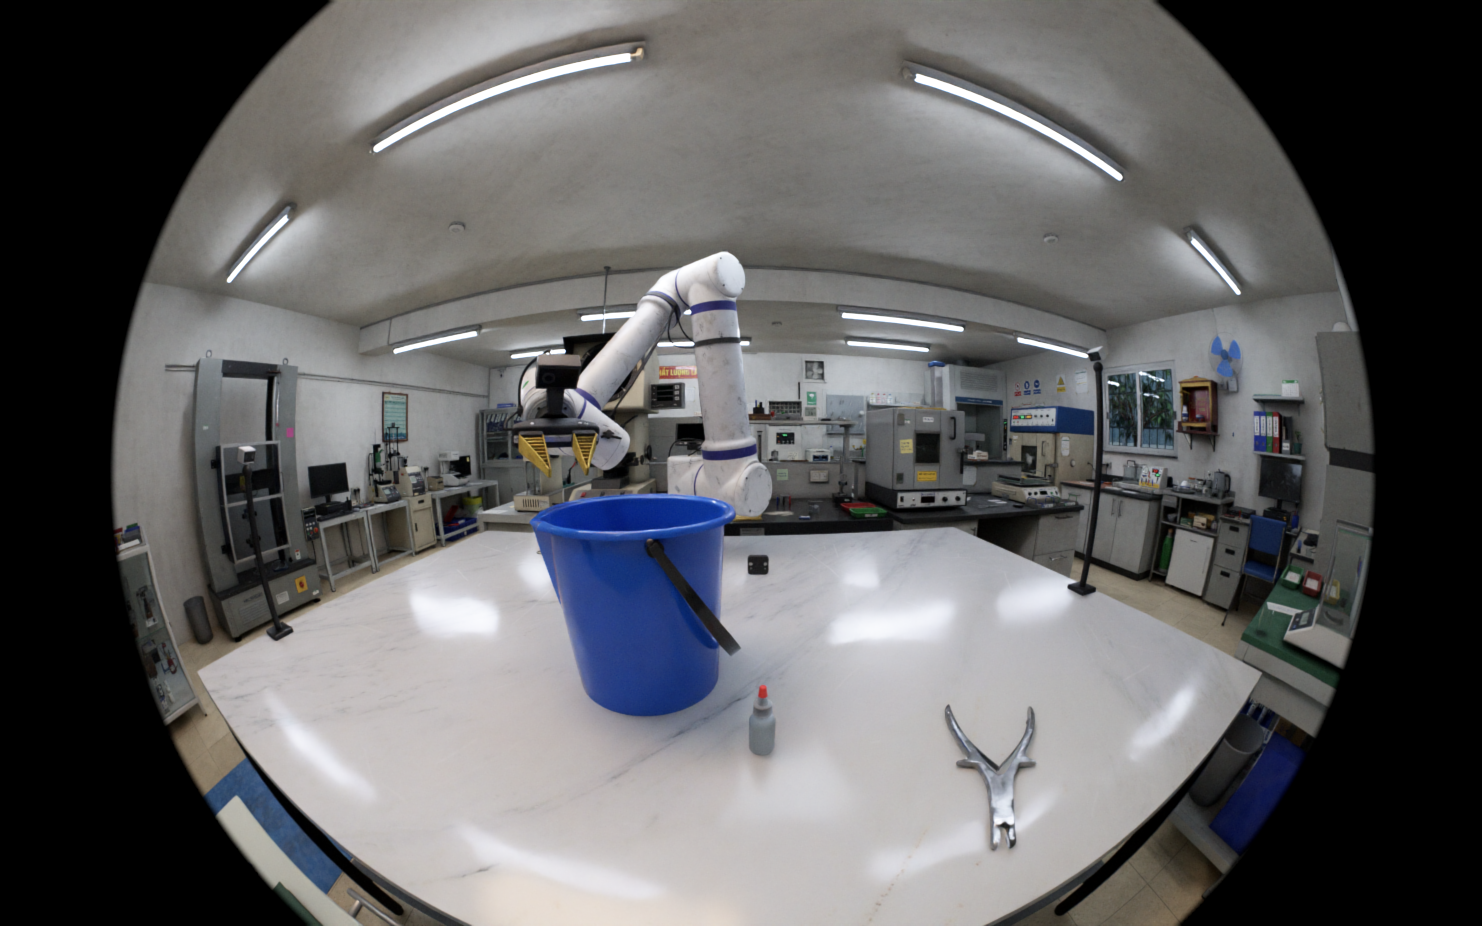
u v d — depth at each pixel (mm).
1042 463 3553
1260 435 969
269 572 1265
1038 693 392
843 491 2647
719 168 1506
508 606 720
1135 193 857
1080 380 3504
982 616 663
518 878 157
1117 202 1009
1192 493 1740
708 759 361
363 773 188
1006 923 244
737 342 1015
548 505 2162
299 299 1471
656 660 425
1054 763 256
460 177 1159
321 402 2176
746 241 2338
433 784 229
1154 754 179
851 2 475
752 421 2474
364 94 352
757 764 353
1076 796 194
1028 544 2092
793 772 338
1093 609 583
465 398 4878
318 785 124
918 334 4185
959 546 1155
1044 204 1331
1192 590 1570
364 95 357
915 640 611
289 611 1400
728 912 162
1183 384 1860
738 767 349
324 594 1862
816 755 363
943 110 914
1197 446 1847
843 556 1126
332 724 227
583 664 443
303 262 1098
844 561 1080
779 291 2792
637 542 398
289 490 1575
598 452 738
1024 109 716
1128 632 455
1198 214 640
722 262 922
